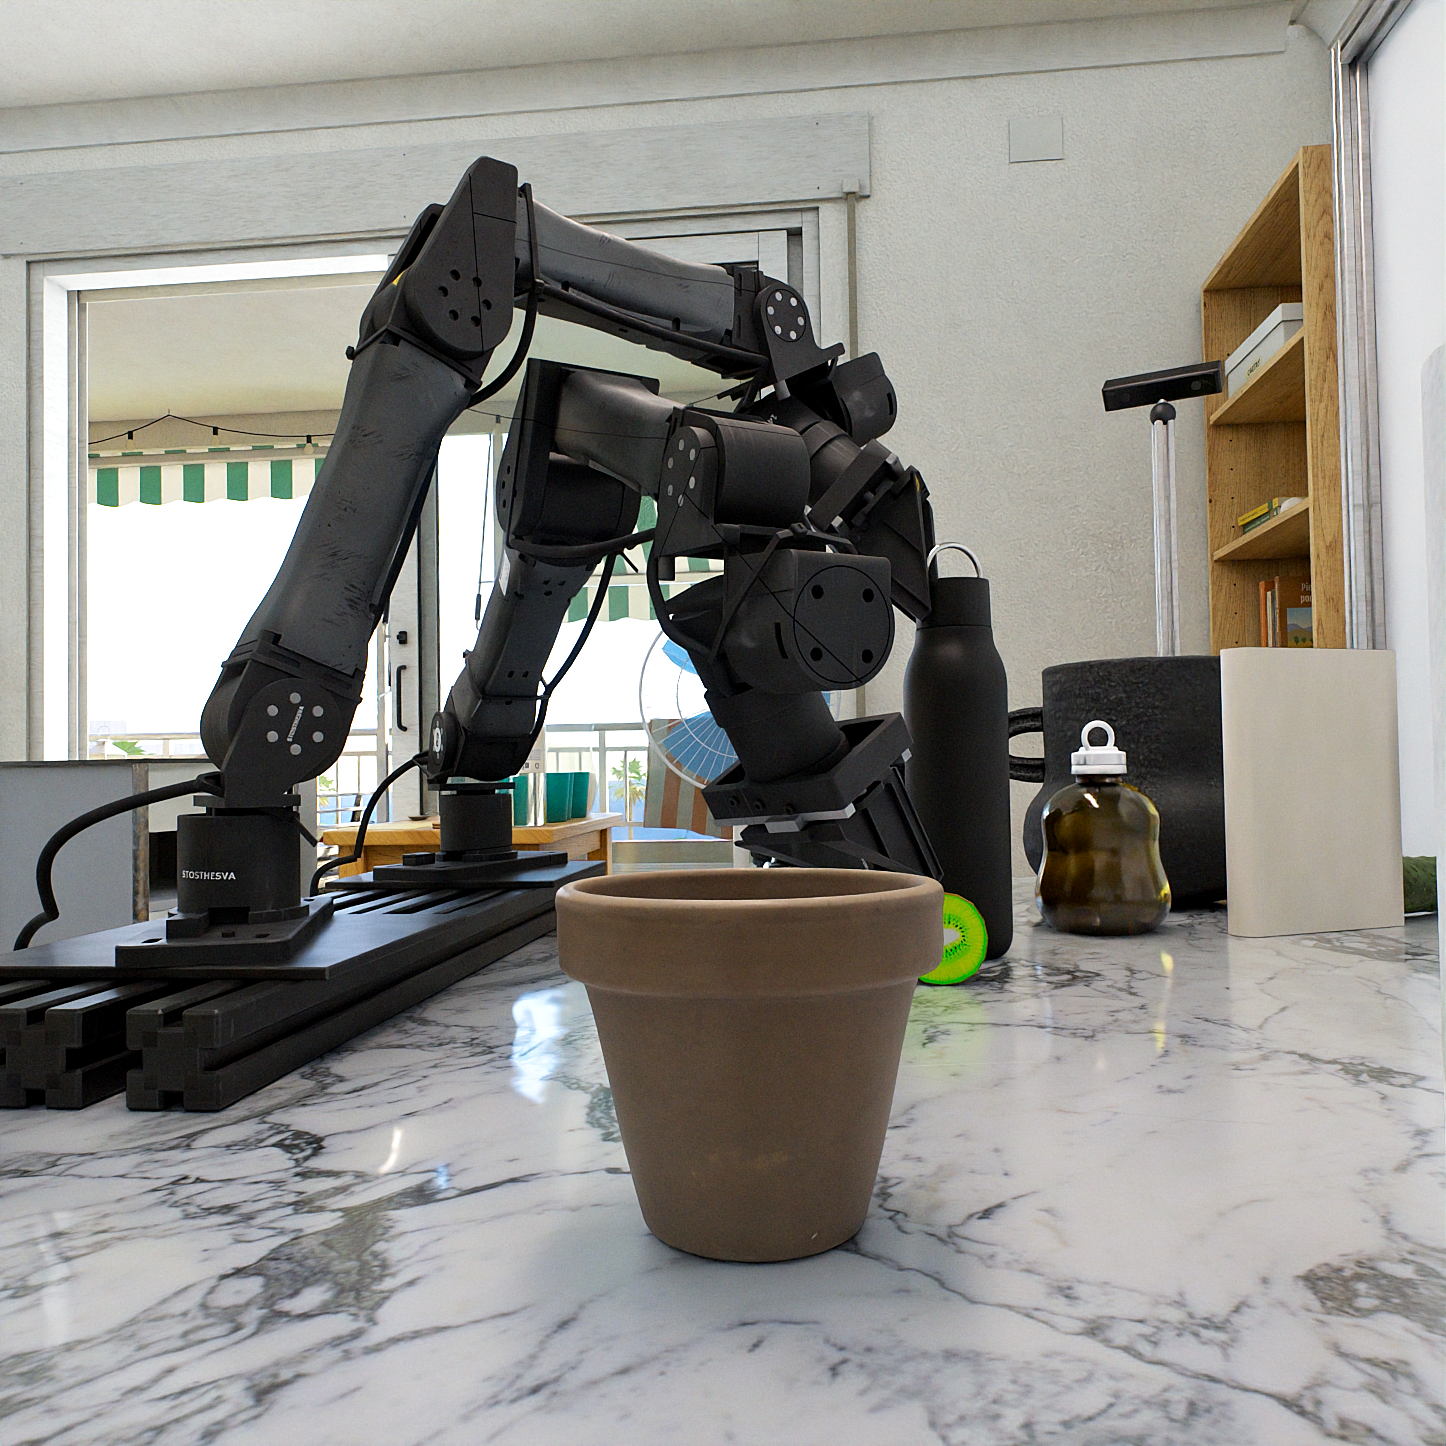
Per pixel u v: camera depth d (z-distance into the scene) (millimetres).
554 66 2742
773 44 2683
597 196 2779
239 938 549
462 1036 586
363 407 657
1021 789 2651
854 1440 231
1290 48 2628
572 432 746
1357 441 1283
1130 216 2657
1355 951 796
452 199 676
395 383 660
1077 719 1061
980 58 2682
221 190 2882
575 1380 255
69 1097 467
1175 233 2645
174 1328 282
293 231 2859
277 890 612
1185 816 999
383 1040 580
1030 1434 232
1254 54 2632
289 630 618
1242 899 868
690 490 583
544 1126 437
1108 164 2665
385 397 658
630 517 823
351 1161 401
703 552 609
